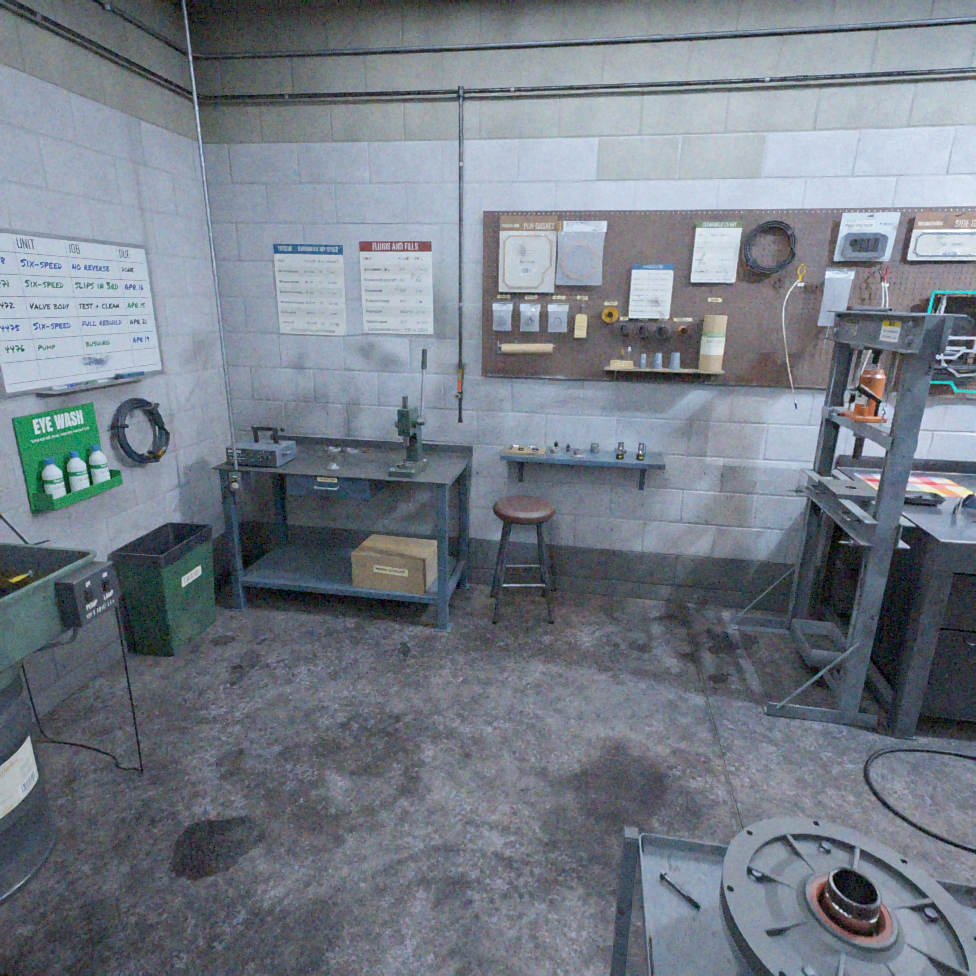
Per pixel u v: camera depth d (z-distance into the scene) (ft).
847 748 8.466
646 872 3.364
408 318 11.699
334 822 7.116
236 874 6.477
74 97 8.715
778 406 11.080
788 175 10.065
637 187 10.464
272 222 11.634
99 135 9.164
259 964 5.629
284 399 12.591
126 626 10.301
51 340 8.506
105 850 6.741
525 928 5.975
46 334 8.425
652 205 10.502
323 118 10.966
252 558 13.786
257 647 10.576
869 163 9.846
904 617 9.098
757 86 9.806
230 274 12.038
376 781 7.717
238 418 12.877
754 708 9.240
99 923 5.980
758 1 9.504
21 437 8.158
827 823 3.166
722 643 10.967
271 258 11.819
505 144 10.606
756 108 9.884
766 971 2.491
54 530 8.799
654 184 10.410
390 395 12.200
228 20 10.782
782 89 9.761
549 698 9.364
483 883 6.415
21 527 8.293
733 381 10.987
